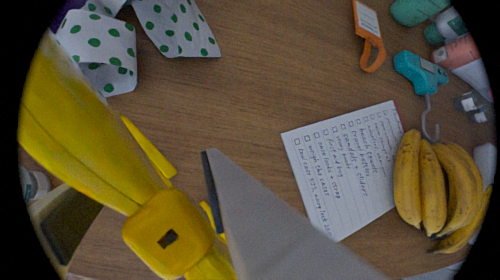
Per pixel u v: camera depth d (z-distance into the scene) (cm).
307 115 26.1
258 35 25.8
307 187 24.1
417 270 28.2
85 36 14.7
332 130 26.4
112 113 5.9
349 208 25.4
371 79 30.6
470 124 39.0
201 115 22.2
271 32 26.5
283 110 25.2
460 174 26.6
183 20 20.2
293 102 25.8
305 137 25.1
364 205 26.2
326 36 29.3
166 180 7.5
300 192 24.0
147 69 21.2
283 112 25.2
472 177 25.5
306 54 27.6
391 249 27.1
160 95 21.2
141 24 20.6
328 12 30.3
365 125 28.3
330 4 30.8
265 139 23.9
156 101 21.0
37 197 14.8
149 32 21.3
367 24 30.8
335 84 28.3
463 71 37.7
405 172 25.8
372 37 29.7
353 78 29.5
